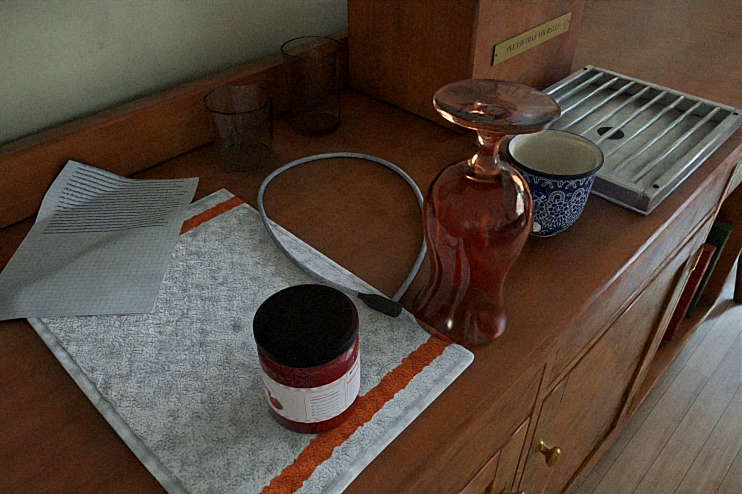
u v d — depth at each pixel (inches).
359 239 22.13
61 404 16.41
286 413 14.91
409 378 16.87
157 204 23.91
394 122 29.45
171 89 26.03
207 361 17.38
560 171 22.67
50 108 23.77
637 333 36.95
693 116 29.52
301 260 20.94
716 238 54.92
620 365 37.66
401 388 16.60
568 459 39.26
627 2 44.43
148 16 24.98
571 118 29.39
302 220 23.08
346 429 15.56
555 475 38.29
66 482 14.61
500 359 17.61
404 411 16.00
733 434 55.08
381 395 16.41
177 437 15.40
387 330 18.32
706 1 44.56
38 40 22.37
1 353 17.86
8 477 14.72
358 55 30.84
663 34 39.07
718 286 60.76
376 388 16.60
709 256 51.73
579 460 43.21
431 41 27.01
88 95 24.63
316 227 22.72
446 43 26.46
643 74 33.98
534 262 21.07
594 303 20.00
